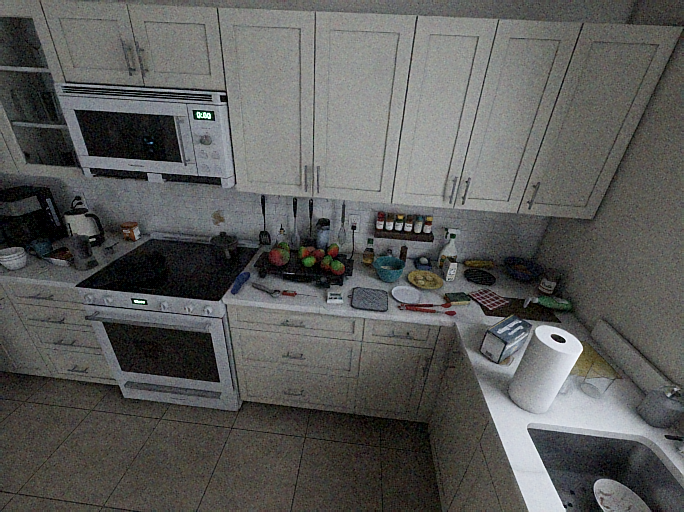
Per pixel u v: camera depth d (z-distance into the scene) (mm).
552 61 1189
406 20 1168
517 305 1564
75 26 1289
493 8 1372
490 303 1553
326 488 1578
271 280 1658
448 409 1490
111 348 1708
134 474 1589
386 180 1457
